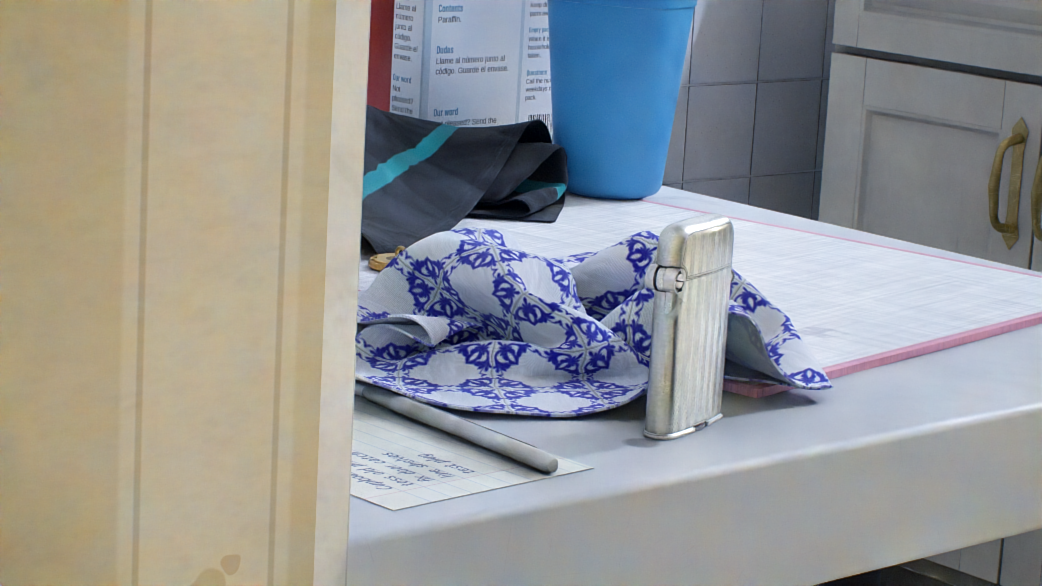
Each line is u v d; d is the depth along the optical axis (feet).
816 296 3.107
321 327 1.513
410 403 2.430
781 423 2.509
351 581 2.063
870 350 2.819
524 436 2.404
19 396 1.382
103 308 1.407
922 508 2.550
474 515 2.146
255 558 1.513
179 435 1.458
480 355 2.628
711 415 2.490
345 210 1.508
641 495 2.272
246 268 1.467
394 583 2.095
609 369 2.634
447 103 3.839
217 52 1.425
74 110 1.370
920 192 8.706
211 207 1.443
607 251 2.782
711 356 2.467
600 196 3.727
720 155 9.265
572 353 2.602
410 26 3.801
